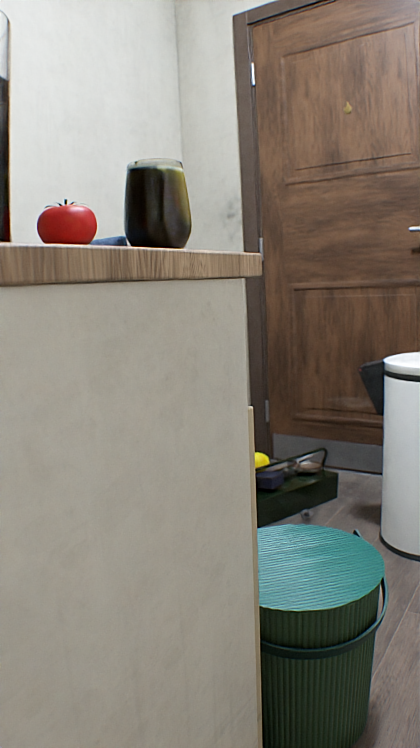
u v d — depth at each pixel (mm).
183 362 574
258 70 2270
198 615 615
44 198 1890
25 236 1831
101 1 2053
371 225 2103
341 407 2287
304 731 839
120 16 2150
